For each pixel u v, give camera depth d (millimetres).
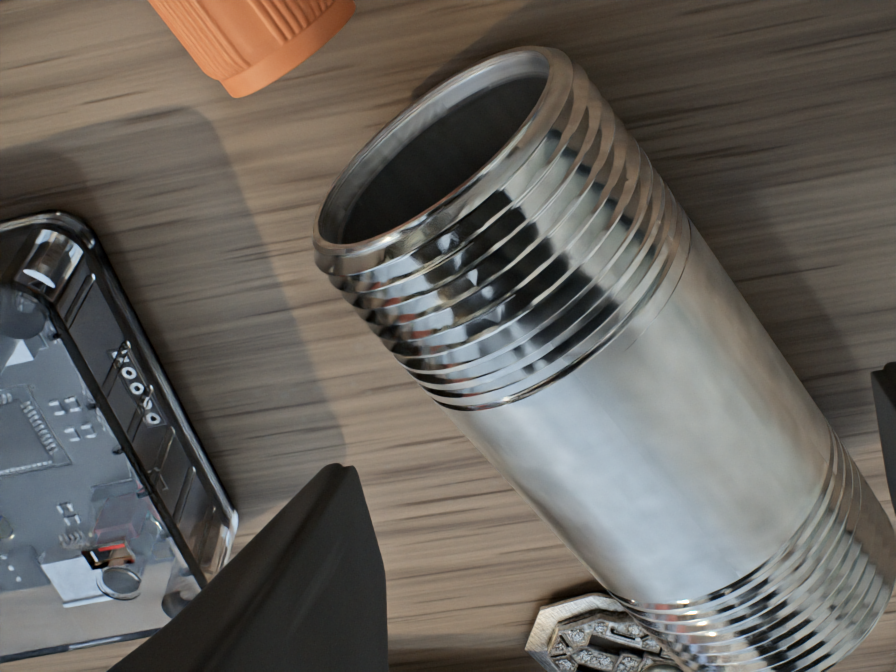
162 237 140
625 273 108
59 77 129
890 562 138
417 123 127
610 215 107
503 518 165
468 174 131
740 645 132
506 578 172
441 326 108
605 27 125
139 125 132
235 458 160
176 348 149
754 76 128
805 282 143
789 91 129
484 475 161
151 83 129
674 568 124
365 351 149
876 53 126
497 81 123
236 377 152
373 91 129
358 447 158
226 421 156
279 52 110
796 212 137
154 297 145
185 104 130
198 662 73
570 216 106
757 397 120
